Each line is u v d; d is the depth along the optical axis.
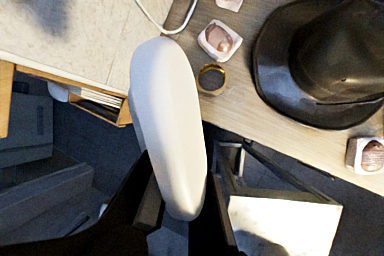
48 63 0.117
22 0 0.084
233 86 0.262
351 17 0.122
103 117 0.318
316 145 0.248
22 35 0.092
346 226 0.566
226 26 0.231
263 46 0.223
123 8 0.168
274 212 0.276
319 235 0.265
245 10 0.240
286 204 0.269
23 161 1.255
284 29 0.217
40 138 1.349
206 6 0.251
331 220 0.257
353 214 0.561
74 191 1.249
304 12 0.216
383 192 0.234
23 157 1.244
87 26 0.136
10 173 1.759
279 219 0.276
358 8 0.115
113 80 0.209
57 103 1.432
